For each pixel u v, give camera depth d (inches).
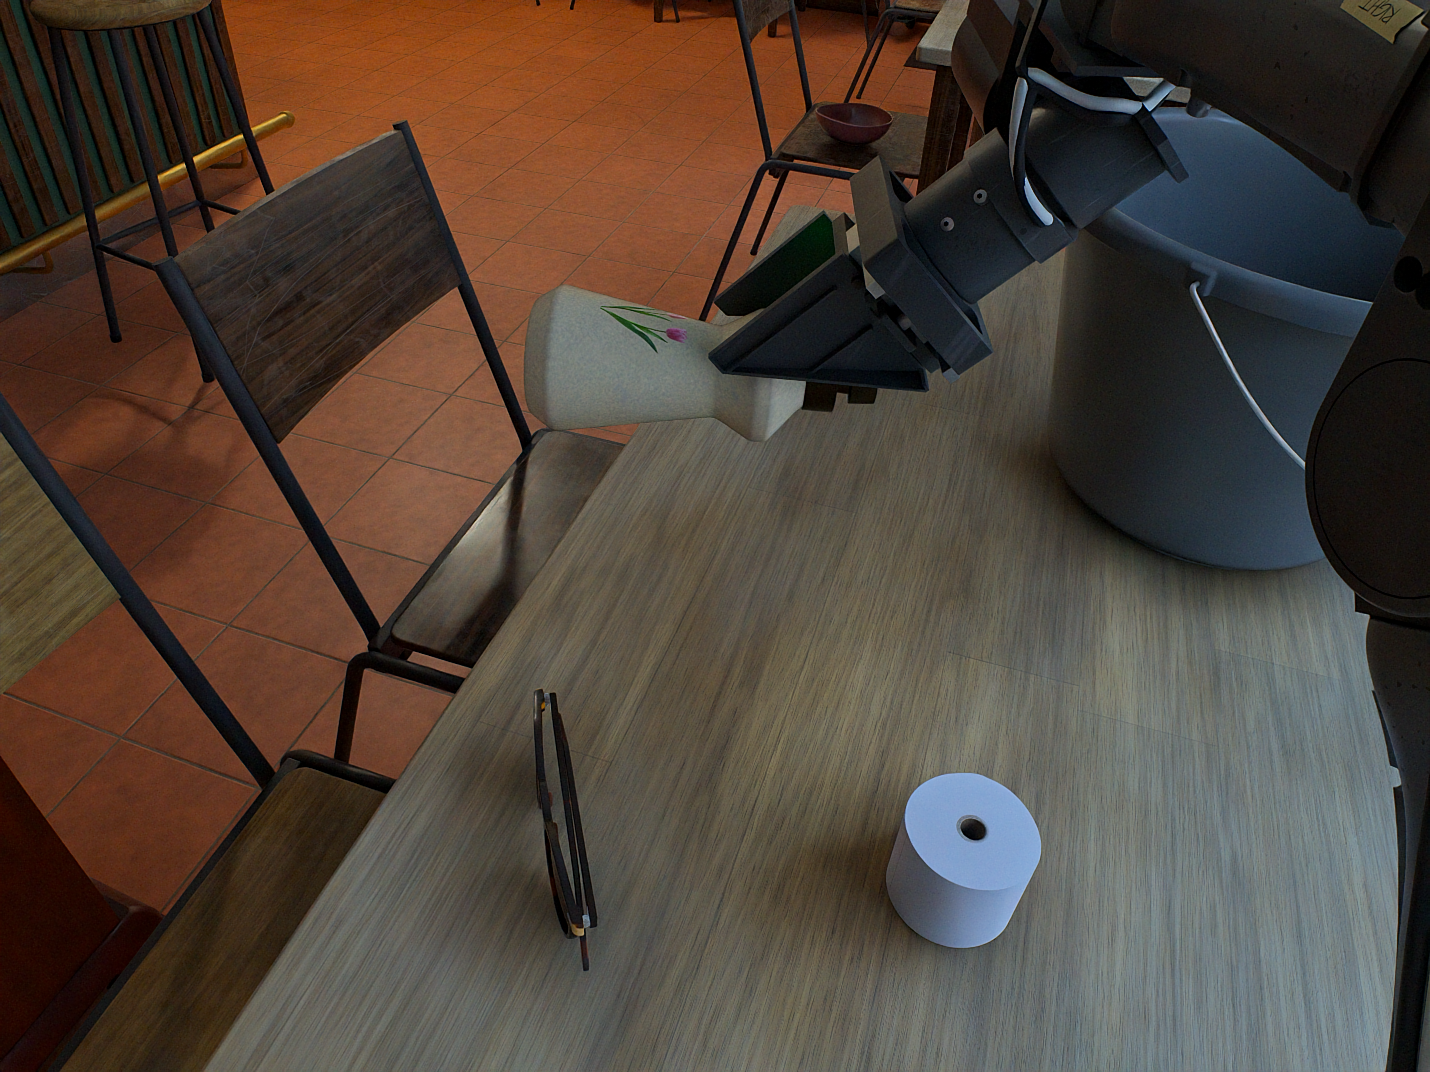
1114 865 20.55
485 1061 17.08
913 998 18.27
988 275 17.03
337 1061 16.93
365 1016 17.55
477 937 18.81
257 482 75.27
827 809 21.35
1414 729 9.01
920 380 18.05
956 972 18.68
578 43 170.66
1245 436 23.66
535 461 49.02
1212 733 23.33
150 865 50.81
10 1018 39.90
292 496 36.53
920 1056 17.46
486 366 89.12
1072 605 26.49
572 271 103.99
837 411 33.08
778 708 23.41
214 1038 27.65
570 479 48.05
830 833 20.90
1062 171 15.76
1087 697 24.05
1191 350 23.08
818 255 19.09
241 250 34.54
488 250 107.03
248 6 184.44
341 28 173.69
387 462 77.83
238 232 34.42
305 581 67.38
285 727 58.04
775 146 135.19
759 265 19.29
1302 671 24.97
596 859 20.20
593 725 22.80
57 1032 41.69
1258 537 25.85
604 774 21.79
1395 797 9.69
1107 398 26.08
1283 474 24.06
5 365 86.39
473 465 78.00
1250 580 27.56
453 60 160.43
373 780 35.18
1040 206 15.80
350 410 83.04
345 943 18.57
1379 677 9.37
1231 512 25.45
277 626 64.11
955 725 23.24
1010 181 16.01
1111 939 19.28
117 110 98.17
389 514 73.09
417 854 20.09
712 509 28.90
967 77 18.07
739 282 19.55
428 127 135.73
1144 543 28.01
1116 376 25.42
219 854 32.60
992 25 17.10
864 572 27.13
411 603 41.26
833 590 26.54
